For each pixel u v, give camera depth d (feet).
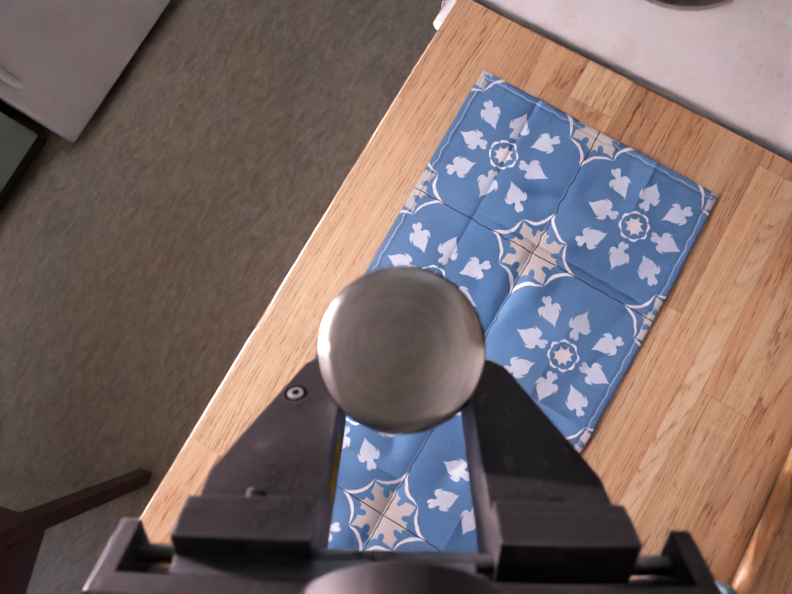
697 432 1.346
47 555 4.292
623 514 0.431
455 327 0.518
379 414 0.505
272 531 0.411
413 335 0.514
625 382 1.372
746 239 1.402
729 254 1.400
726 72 1.492
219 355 4.430
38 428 4.434
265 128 4.670
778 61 1.488
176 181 4.651
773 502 1.284
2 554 2.799
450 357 0.511
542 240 1.429
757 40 1.499
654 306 1.390
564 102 1.479
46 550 4.298
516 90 1.488
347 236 1.463
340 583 0.354
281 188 4.589
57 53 3.987
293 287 1.453
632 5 1.534
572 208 1.436
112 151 4.723
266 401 1.416
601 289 1.403
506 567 0.418
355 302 0.531
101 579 0.392
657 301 1.392
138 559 0.433
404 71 4.668
